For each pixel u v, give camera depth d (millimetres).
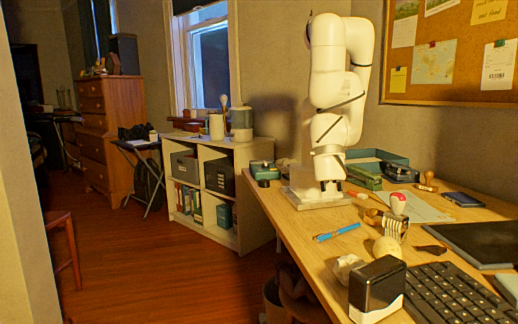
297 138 1994
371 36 719
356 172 1020
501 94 834
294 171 882
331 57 642
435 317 394
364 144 1570
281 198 910
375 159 1337
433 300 424
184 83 2921
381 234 665
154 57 3069
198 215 2314
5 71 954
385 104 1371
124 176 2946
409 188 968
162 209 2868
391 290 409
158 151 3346
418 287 453
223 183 1991
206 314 1480
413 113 1198
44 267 1099
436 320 389
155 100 3201
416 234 660
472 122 943
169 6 2725
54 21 4809
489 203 824
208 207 2252
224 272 1831
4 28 966
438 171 1092
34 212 1059
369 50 731
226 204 2384
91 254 2069
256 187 1022
